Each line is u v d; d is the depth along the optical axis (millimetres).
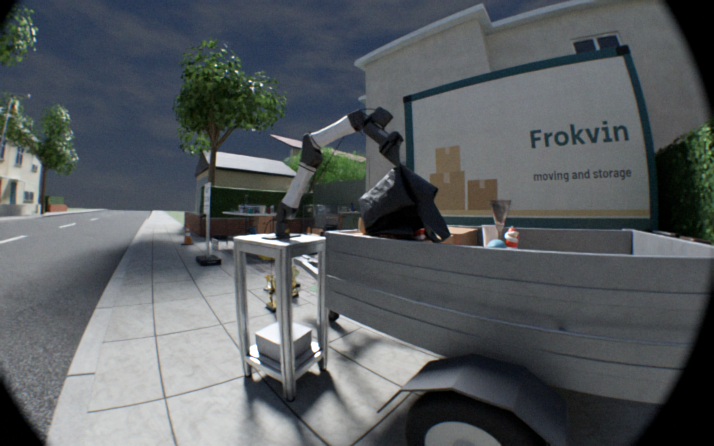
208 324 1381
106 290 1541
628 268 279
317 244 988
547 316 397
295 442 581
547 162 1823
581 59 1461
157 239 4749
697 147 604
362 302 810
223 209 6337
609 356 273
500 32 4510
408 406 760
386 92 6309
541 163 1867
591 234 847
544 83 1785
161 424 526
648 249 519
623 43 2433
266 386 873
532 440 274
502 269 490
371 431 641
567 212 1674
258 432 605
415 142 2968
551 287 398
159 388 704
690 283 170
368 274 803
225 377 889
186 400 683
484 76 2259
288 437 601
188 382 795
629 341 234
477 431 373
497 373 411
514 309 456
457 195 2541
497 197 2203
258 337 939
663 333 195
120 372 709
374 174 6565
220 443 522
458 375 434
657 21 1718
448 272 591
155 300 1597
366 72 6888
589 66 1418
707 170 521
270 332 972
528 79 1905
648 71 2156
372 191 885
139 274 2156
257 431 609
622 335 263
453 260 587
